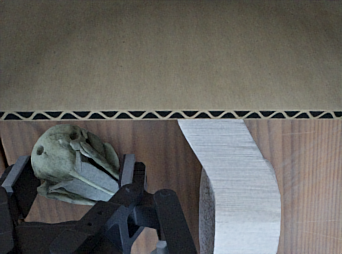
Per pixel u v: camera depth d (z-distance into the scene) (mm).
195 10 136
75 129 221
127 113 107
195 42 125
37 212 262
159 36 125
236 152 213
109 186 235
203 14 135
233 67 119
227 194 206
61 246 151
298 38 131
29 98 105
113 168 229
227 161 212
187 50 122
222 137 214
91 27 126
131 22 129
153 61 118
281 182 274
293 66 122
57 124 241
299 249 297
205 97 110
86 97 107
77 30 124
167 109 107
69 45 119
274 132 259
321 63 124
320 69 122
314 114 113
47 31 123
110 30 125
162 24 129
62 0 133
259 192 208
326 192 281
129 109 106
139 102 107
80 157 211
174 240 167
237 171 210
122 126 246
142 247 281
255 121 254
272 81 117
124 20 129
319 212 287
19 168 214
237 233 209
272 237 212
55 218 265
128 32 125
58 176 218
